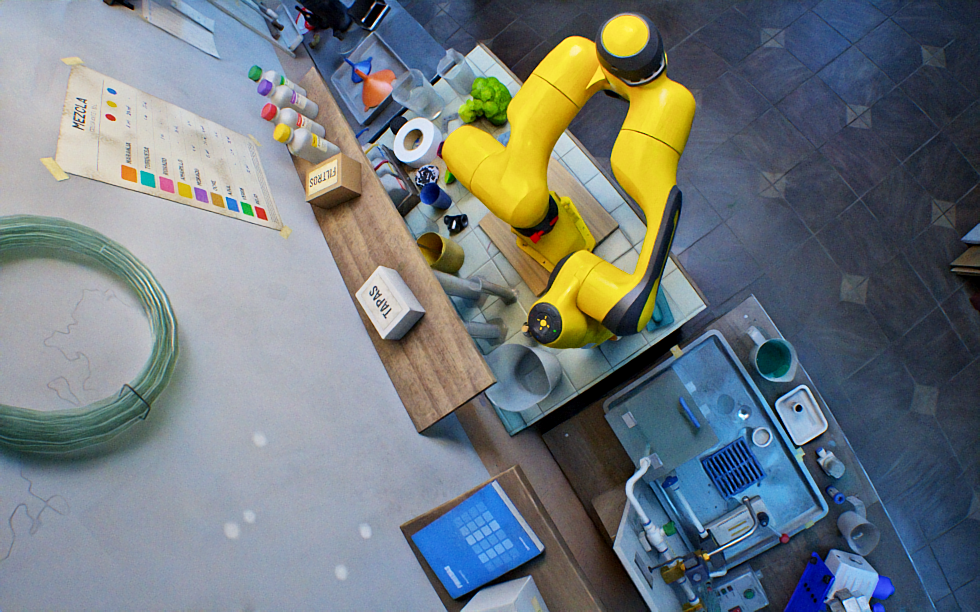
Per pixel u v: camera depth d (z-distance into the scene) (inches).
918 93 47.58
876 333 51.13
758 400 33.51
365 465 21.29
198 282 18.75
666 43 68.41
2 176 11.25
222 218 22.97
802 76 57.16
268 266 24.37
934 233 46.97
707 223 64.54
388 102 51.57
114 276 14.53
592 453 40.40
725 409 35.09
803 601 28.25
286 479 16.67
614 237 38.65
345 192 29.69
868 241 52.26
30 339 10.16
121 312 14.06
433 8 94.51
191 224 20.38
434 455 26.90
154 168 19.73
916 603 24.46
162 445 12.77
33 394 9.49
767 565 31.69
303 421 19.64
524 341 41.97
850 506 28.91
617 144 23.69
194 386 15.45
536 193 26.42
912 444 46.91
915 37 47.08
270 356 20.35
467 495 18.55
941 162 46.19
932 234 47.14
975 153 43.21
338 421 21.72
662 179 22.40
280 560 13.92
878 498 27.79
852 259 53.45
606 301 24.58
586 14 75.93
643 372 38.86
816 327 55.74
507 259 42.71
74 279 12.72
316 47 61.52
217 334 18.11
